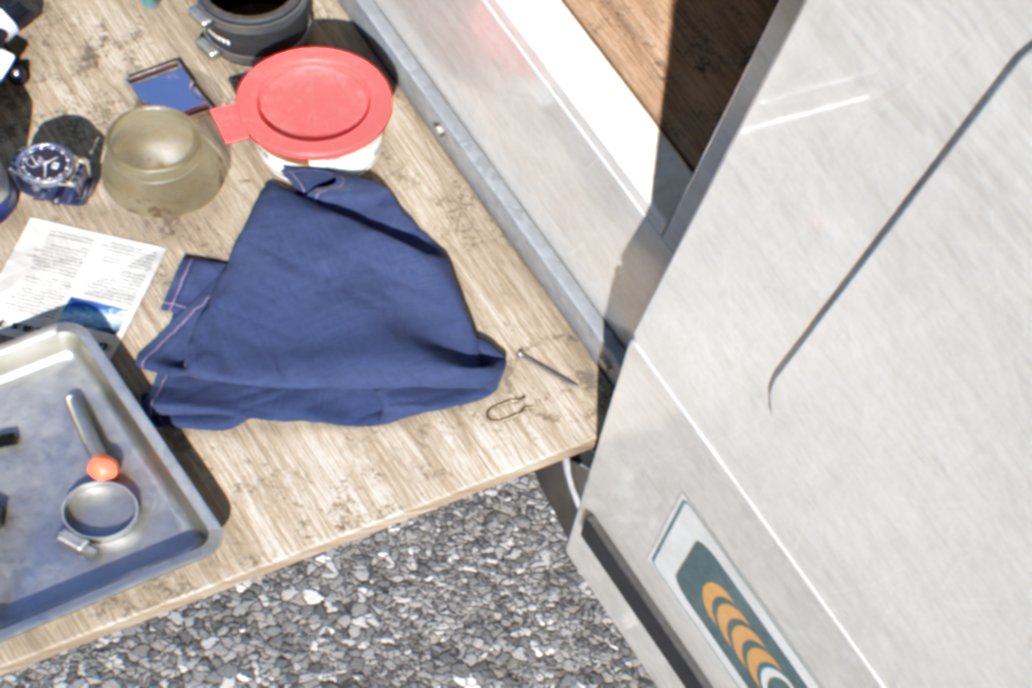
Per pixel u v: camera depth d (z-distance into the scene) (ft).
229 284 5.028
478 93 4.806
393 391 4.919
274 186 5.149
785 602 4.070
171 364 4.962
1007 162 2.459
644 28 4.245
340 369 4.910
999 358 2.720
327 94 5.025
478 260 5.127
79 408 4.895
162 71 5.322
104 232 5.140
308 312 5.006
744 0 4.277
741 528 4.064
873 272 2.921
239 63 5.323
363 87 5.030
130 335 5.029
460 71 4.846
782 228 3.152
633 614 5.645
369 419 4.941
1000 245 2.571
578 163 4.366
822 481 3.486
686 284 3.625
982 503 2.983
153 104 5.253
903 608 3.451
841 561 3.633
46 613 4.631
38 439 4.907
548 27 4.242
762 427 3.646
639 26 4.247
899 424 3.099
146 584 4.778
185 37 5.370
